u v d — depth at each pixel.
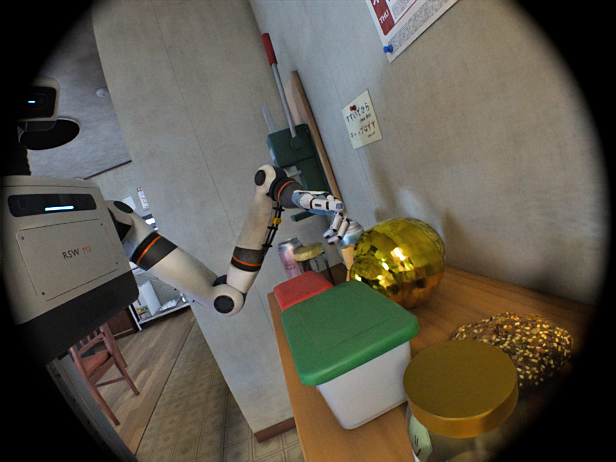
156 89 1.040
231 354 1.144
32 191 0.340
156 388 1.952
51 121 0.420
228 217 1.121
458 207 0.421
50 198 0.372
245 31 1.102
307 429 0.255
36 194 0.345
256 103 1.126
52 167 2.841
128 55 1.008
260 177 0.585
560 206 0.260
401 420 0.227
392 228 0.379
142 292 3.574
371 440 0.218
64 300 0.342
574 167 0.231
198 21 1.059
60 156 2.688
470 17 0.273
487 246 0.389
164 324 3.545
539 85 0.235
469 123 0.341
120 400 1.900
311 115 0.893
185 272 0.614
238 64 1.103
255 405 1.173
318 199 0.470
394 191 0.591
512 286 0.354
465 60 0.307
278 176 0.567
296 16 0.712
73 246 0.392
